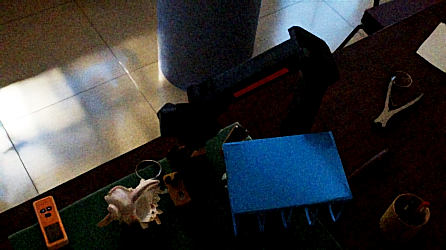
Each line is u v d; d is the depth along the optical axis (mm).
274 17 2770
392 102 1483
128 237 1174
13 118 2245
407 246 1217
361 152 1369
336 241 1209
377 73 1547
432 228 1251
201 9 1988
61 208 1204
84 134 2225
